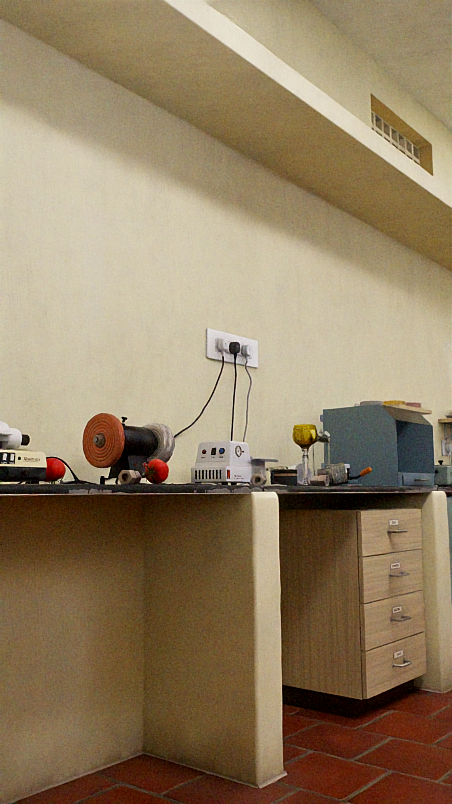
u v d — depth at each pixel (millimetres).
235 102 2533
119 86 2422
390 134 4175
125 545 2274
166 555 2266
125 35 2159
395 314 3848
